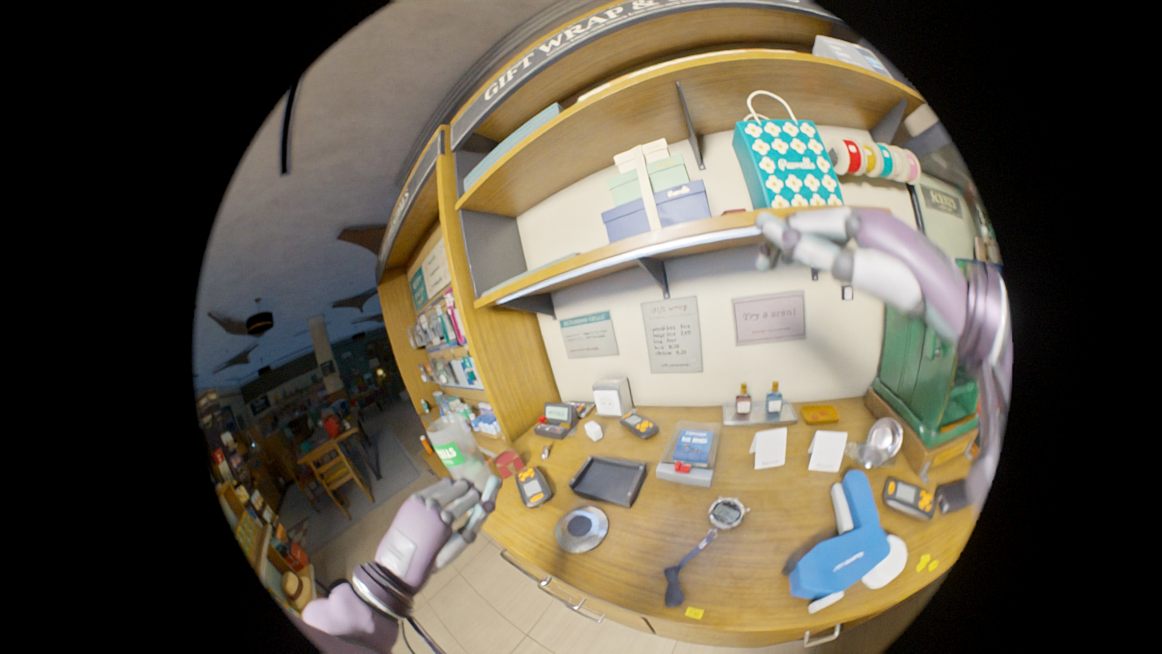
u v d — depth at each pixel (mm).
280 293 850
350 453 2152
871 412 284
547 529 322
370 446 2398
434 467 1175
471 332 569
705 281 499
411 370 1393
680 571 206
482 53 354
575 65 292
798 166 198
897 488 103
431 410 1444
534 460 537
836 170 209
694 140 324
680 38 176
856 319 326
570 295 694
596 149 400
